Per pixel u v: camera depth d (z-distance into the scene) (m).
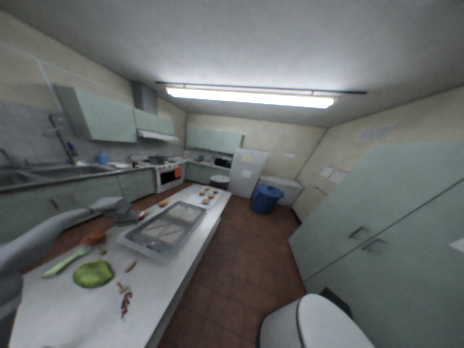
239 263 1.103
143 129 1.676
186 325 0.684
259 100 1.256
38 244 0.203
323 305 0.524
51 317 0.299
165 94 1.824
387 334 0.465
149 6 0.593
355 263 0.658
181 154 3.169
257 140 2.585
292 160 2.557
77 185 1.065
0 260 0.170
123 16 0.669
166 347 0.602
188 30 0.688
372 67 0.732
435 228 0.448
